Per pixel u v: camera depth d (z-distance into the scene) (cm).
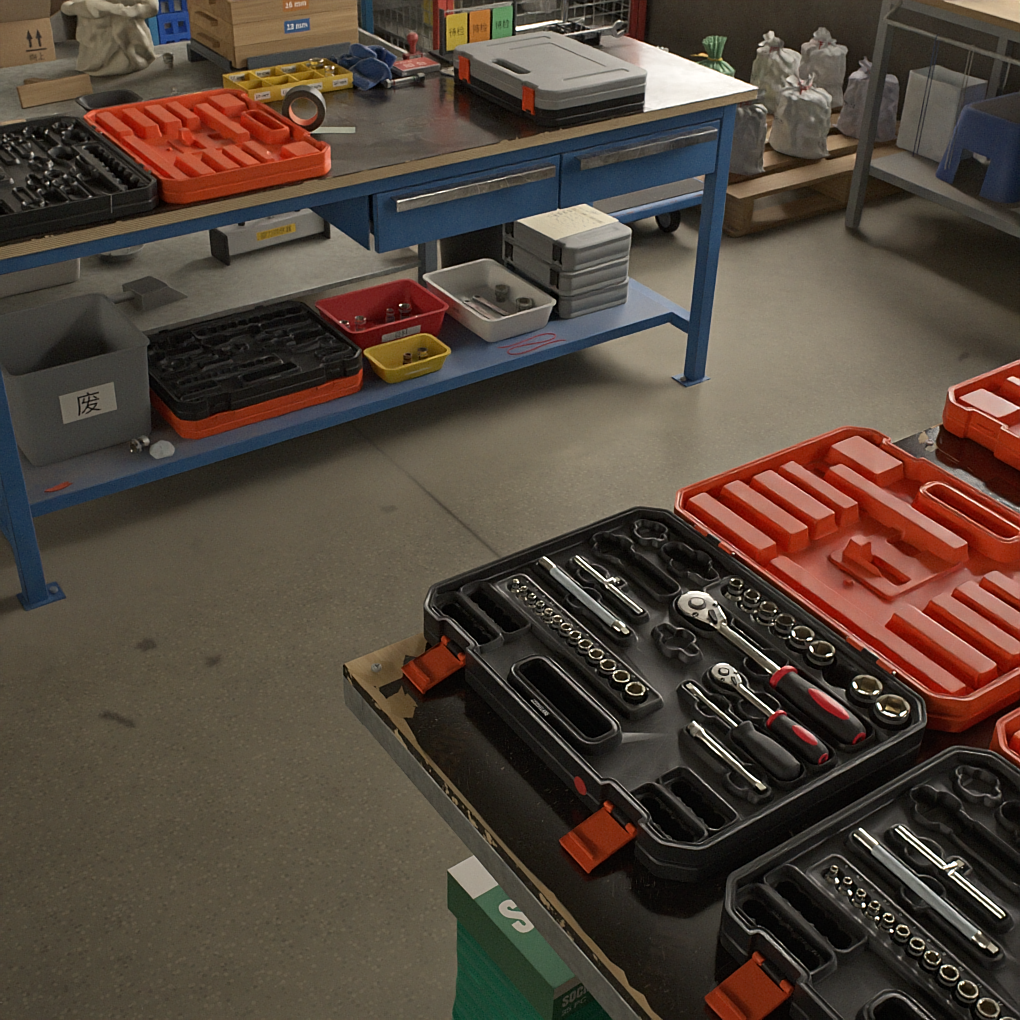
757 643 141.4
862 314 384.3
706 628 142.8
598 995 114.8
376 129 278.4
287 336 311.2
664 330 372.8
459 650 140.0
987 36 450.9
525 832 123.6
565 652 138.3
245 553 283.4
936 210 450.1
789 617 142.6
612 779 123.3
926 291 398.0
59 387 271.6
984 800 123.5
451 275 348.2
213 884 212.0
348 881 213.2
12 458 249.5
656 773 125.7
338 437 322.3
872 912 111.9
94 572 276.7
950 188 411.5
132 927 205.0
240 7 326.6
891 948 109.4
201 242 375.2
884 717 130.7
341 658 256.9
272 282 355.4
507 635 140.6
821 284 400.1
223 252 361.3
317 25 340.1
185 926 205.4
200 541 286.5
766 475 166.1
